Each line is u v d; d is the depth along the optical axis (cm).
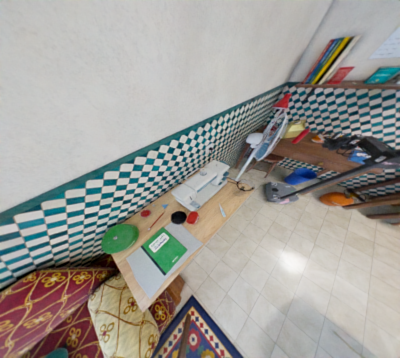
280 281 90.8
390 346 67.9
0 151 22.2
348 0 62.9
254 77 63.1
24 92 19.8
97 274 61.3
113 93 27.8
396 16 59.2
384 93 77.9
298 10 51.6
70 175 33.4
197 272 99.2
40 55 18.6
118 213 61.8
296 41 67.6
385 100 79.7
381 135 93.0
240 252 106.4
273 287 88.9
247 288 89.8
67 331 56.4
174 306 66.3
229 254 106.1
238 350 71.5
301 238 109.7
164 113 40.6
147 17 23.5
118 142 36.5
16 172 25.6
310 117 111.1
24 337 44.7
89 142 31.2
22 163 25.3
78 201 40.8
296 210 128.6
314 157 95.3
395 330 71.4
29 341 46.7
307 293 85.2
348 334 71.9
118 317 48.6
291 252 102.9
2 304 39.0
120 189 50.9
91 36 20.6
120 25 21.9
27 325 43.6
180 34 28.9
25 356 52.3
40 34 17.5
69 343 53.9
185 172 84.1
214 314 82.3
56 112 23.7
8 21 15.5
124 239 56.4
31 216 33.7
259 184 158.0
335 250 101.1
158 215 70.0
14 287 41.6
